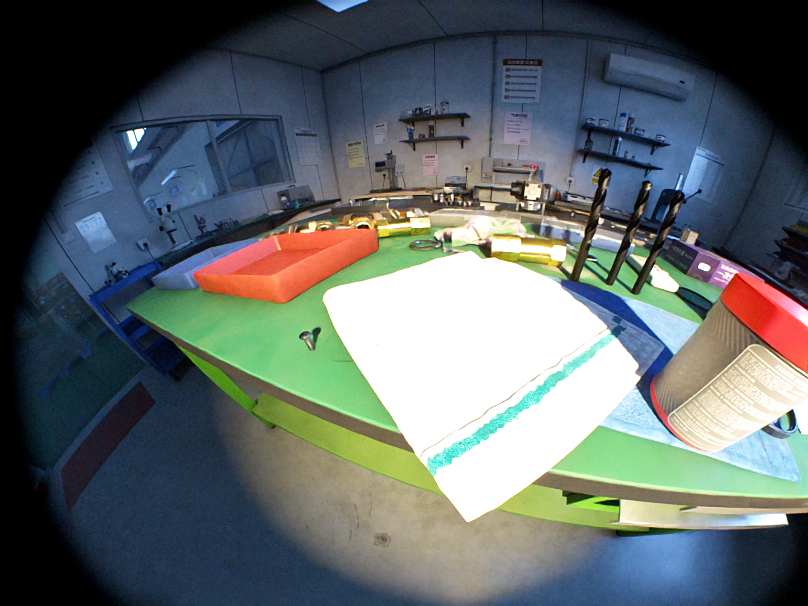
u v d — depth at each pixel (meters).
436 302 0.188
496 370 0.127
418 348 0.144
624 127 1.244
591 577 0.497
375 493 0.766
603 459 0.102
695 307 0.238
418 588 0.518
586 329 0.156
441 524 0.686
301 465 0.827
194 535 0.520
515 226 0.332
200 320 0.215
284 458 0.842
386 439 0.142
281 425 0.762
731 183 1.084
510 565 0.568
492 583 0.526
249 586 0.438
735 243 1.416
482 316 0.165
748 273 0.275
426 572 0.560
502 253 0.283
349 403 0.132
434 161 2.186
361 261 0.310
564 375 0.123
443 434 0.099
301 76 1.188
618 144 1.343
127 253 0.858
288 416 0.793
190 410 0.978
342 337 0.161
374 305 0.185
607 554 0.548
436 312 0.176
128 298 0.979
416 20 0.650
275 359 0.160
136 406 0.940
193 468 0.736
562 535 0.627
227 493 0.687
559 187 2.025
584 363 0.130
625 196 1.803
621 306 0.212
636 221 0.190
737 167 0.927
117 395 0.996
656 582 0.424
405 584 0.527
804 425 0.084
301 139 1.784
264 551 0.549
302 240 0.379
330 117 1.859
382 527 0.672
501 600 0.480
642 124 1.138
